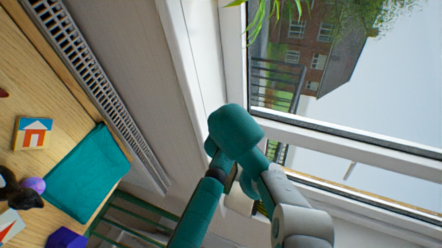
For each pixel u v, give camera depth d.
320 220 0.068
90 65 0.556
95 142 0.556
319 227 0.066
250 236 1.378
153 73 0.567
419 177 0.678
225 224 1.389
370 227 1.017
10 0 0.353
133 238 1.359
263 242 1.369
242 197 1.006
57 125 0.465
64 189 0.510
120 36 0.513
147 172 0.878
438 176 0.647
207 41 0.518
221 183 0.134
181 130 0.728
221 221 1.372
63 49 0.481
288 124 0.761
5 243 0.429
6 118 0.382
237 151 0.117
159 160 1.001
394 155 0.662
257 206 1.022
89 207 0.590
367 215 0.988
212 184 0.128
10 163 0.404
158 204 1.683
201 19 0.470
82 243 0.528
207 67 0.550
